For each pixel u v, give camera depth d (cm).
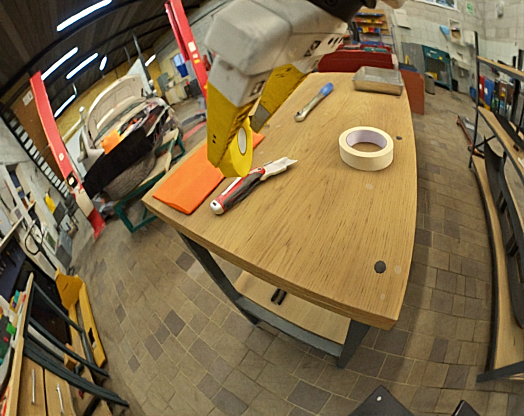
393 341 65.9
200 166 47.6
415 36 240.3
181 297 122.3
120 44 410.3
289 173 35.9
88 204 206.5
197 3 467.6
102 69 514.2
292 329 65.1
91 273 172.9
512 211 39.6
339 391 60.1
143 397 69.6
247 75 9.7
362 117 43.3
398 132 35.1
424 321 63.1
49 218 226.8
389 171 28.5
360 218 24.7
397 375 52.3
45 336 37.0
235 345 92.1
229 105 11.9
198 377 81.2
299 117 48.7
